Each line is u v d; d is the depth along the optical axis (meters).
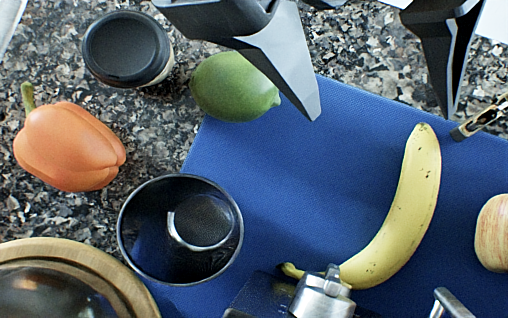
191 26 0.448
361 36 0.886
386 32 0.885
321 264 0.885
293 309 0.687
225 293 0.890
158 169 0.897
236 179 0.890
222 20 0.435
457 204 0.878
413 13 0.468
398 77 0.884
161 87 0.897
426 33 0.484
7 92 0.906
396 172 0.881
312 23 0.889
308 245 0.886
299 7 0.890
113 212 0.899
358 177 0.883
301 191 0.886
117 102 0.900
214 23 0.439
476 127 0.824
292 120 0.887
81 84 0.902
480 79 0.879
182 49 0.896
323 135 0.885
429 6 0.468
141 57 0.792
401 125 0.880
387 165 0.881
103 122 0.900
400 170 0.881
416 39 0.883
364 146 0.883
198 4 0.429
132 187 0.898
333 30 0.888
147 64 0.789
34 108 0.867
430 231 0.879
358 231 0.883
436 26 0.471
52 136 0.827
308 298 0.681
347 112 0.883
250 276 0.820
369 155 0.882
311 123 0.886
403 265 0.863
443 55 0.494
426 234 0.879
